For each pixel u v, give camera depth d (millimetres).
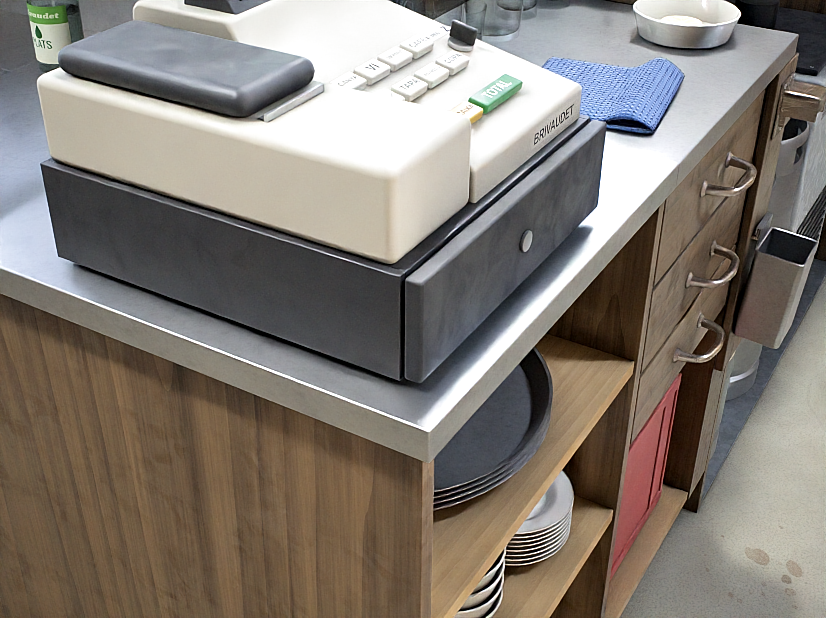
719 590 1803
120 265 908
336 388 801
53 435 1056
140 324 877
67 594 1201
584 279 963
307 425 847
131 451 996
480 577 997
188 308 891
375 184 729
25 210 1034
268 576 974
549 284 925
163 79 804
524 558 1281
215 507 967
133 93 830
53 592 1217
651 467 1698
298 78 821
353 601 924
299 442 862
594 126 972
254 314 848
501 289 873
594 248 978
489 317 882
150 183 846
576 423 1167
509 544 1269
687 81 1324
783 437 2138
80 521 1108
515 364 871
